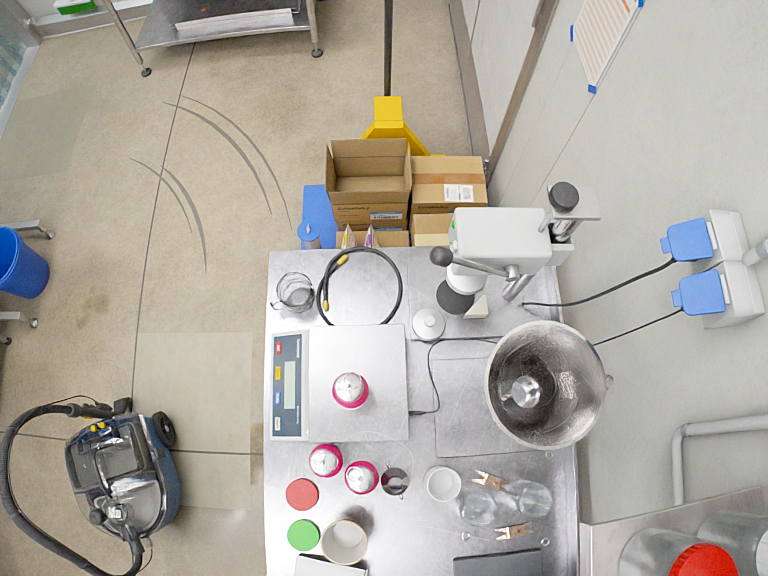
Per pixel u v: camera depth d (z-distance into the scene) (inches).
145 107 97.07
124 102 97.76
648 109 29.86
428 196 70.20
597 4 34.47
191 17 91.34
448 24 106.10
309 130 94.68
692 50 23.42
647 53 28.61
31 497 69.51
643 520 18.60
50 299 82.07
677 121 26.47
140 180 90.70
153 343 80.01
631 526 18.53
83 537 67.97
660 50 26.90
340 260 47.02
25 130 95.90
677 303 21.32
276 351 42.69
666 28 25.63
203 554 68.72
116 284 83.40
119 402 72.99
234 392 77.78
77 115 96.89
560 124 47.24
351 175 77.09
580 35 39.02
